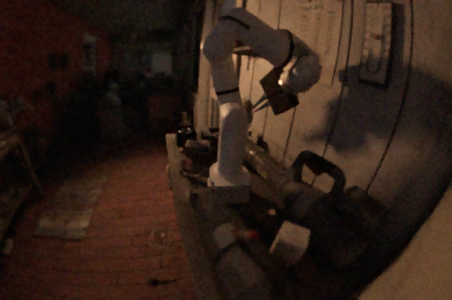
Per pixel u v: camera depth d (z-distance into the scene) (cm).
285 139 68.3
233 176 51.6
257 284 22.0
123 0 212.9
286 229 30.3
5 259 46.9
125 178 180.2
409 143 24.2
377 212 23.9
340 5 31.2
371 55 28.0
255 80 84.6
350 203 27.5
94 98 276.2
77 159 201.0
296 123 61.1
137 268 93.6
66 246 89.7
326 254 30.6
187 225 43.5
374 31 24.7
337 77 40.9
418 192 21.9
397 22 18.7
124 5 238.1
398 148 27.0
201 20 202.3
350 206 27.3
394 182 28.2
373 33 25.2
